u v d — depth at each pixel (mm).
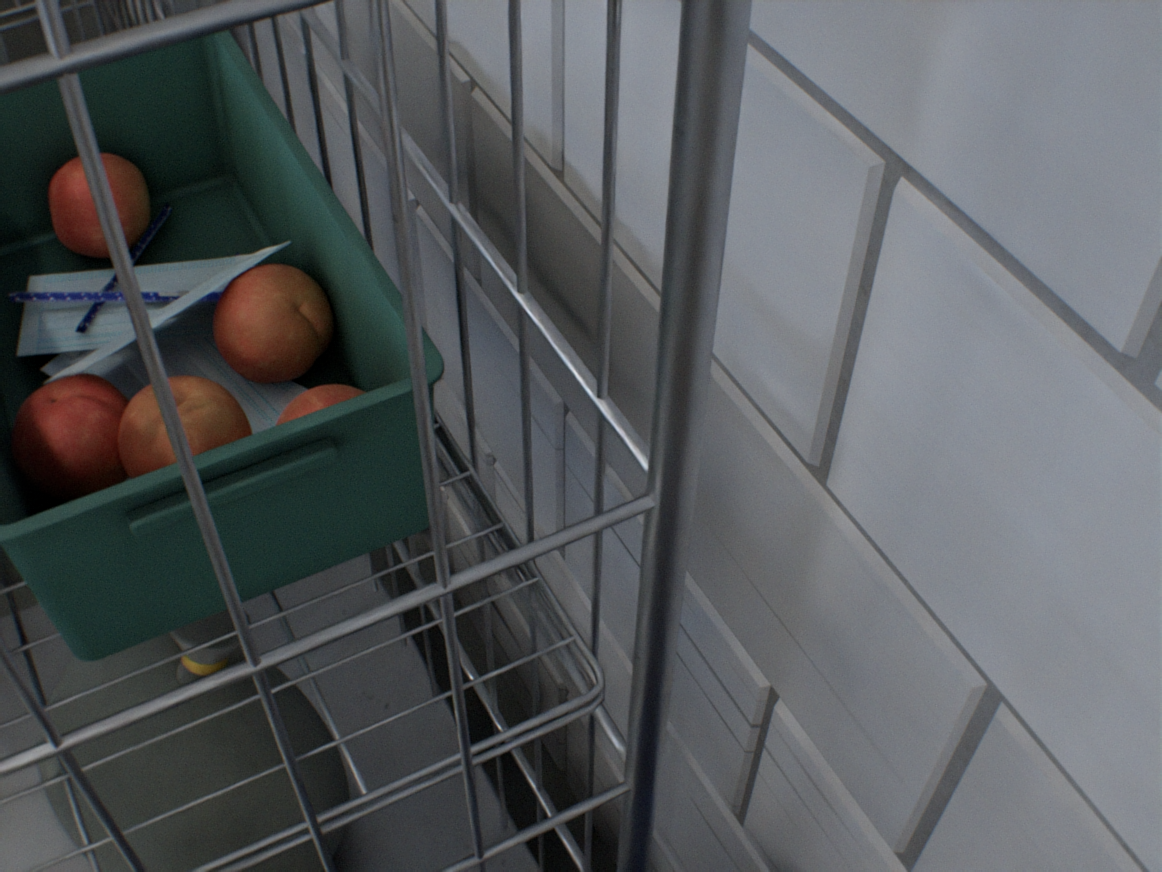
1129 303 475
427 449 509
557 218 961
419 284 1389
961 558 642
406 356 771
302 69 1515
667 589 665
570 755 1540
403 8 1116
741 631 931
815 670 842
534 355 1123
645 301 874
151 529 685
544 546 597
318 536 787
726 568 914
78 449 792
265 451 707
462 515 1587
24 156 976
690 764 1146
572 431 1105
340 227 815
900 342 624
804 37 600
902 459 659
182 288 964
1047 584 585
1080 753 606
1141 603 529
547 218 979
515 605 1530
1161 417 489
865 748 816
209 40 992
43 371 905
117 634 757
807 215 657
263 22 1618
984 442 591
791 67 631
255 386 907
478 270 1193
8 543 658
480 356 1271
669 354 541
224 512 727
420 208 1291
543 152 939
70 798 713
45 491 812
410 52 1130
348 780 1433
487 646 1121
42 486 807
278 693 1305
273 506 745
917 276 592
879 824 837
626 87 784
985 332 562
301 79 1537
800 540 795
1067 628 582
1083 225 482
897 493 675
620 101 798
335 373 931
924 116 543
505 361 1204
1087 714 590
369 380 873
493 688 1173
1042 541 577
